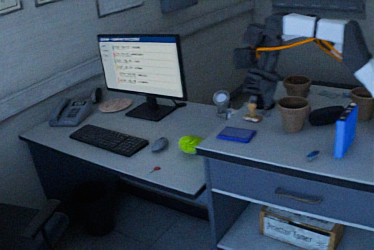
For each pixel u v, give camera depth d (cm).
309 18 96.3
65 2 204.8
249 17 406.3
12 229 154.8
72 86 221.1
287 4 374.7
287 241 135.7
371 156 102.0
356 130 117.6
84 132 179.2
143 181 140.2
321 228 123.2
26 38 187.4
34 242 145.9
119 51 185.8
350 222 101.5
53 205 143.5
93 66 226.5
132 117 194.2
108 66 195.3
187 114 189.0
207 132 168.1
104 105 212.0
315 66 393.1
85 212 211.4
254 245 138.5
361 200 96.4
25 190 201.1
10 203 192.8
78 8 213.9
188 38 315.0
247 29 109.9
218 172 124.2
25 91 187.8
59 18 203.6
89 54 228.2
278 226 135.7
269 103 111.4
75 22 214.1
